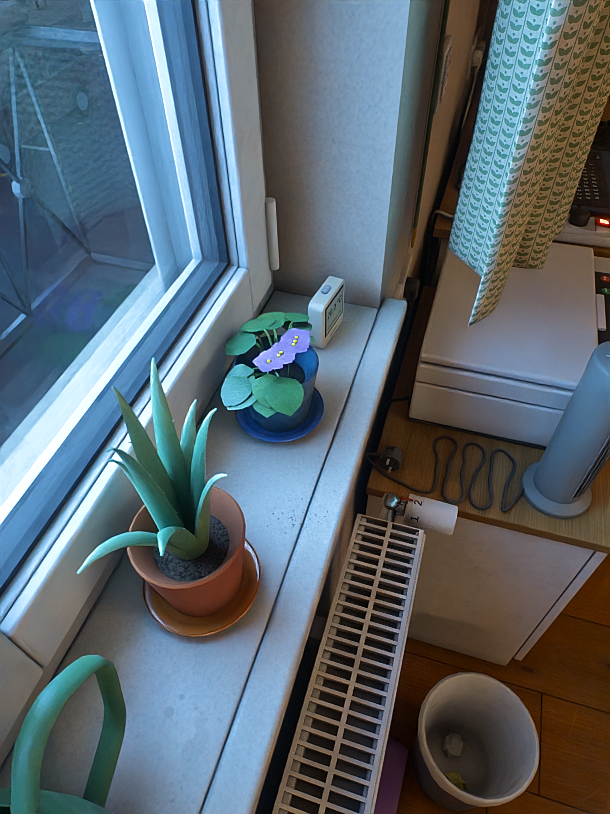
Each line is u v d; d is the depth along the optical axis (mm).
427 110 818
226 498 457
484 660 1336
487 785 1138
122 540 348
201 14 461
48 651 411
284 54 567
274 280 781
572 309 997
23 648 383
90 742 421
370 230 681
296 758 562
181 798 397
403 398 1053
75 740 422
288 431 611
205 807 394
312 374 562
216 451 602
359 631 645
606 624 1387
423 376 956
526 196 570
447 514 773
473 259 738
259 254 660
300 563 514
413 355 1171
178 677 450
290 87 589
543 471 892
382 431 1037
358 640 650
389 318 745
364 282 738
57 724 429
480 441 1016
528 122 504
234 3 473
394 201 686
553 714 1257
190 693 442
